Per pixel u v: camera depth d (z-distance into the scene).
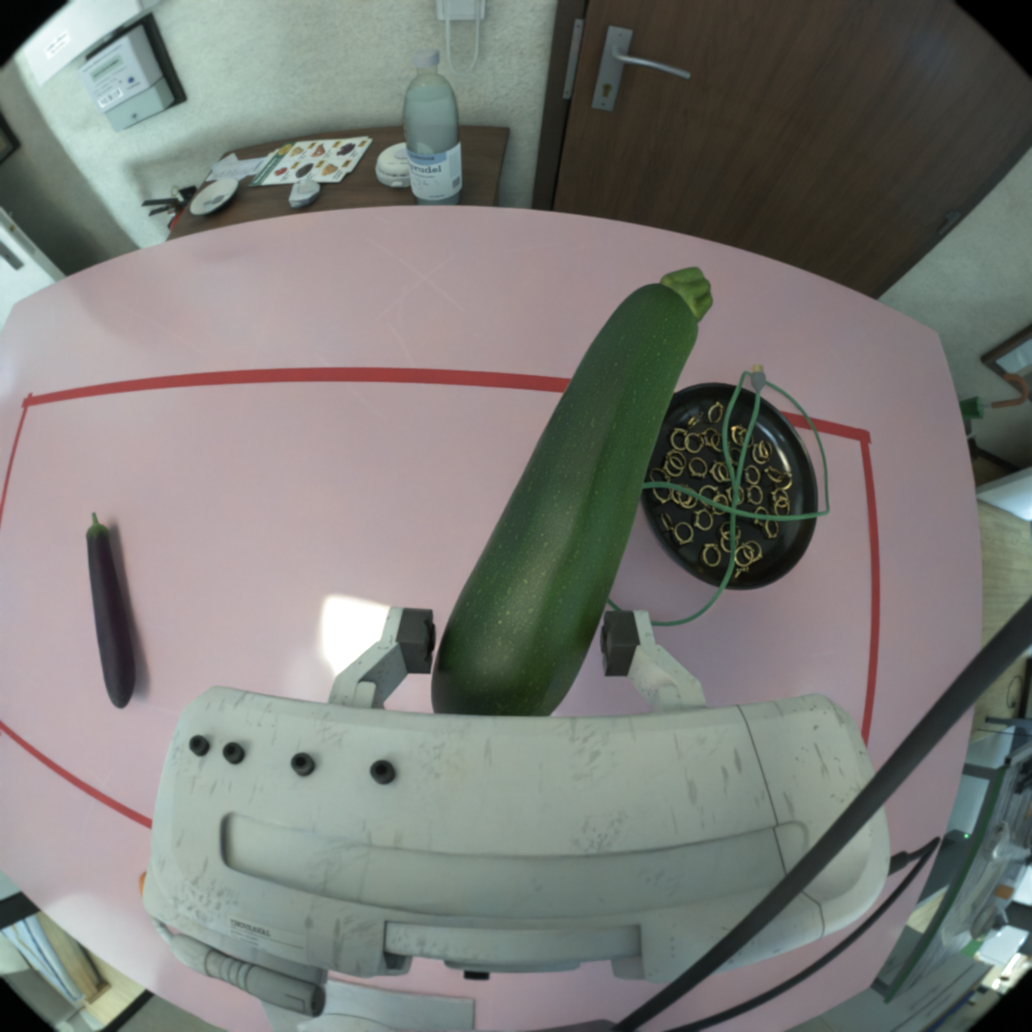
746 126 0.567
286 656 0.410
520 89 0.598
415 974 0.343
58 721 0.364
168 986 0.277
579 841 0.087
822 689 0.428
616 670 0.152
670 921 0.067
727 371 0.489
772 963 0.349
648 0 0.342
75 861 0.314
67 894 0.287
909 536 0.468
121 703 0.343
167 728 0.383
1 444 0.425
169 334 0.467
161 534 0.422
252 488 0.437
